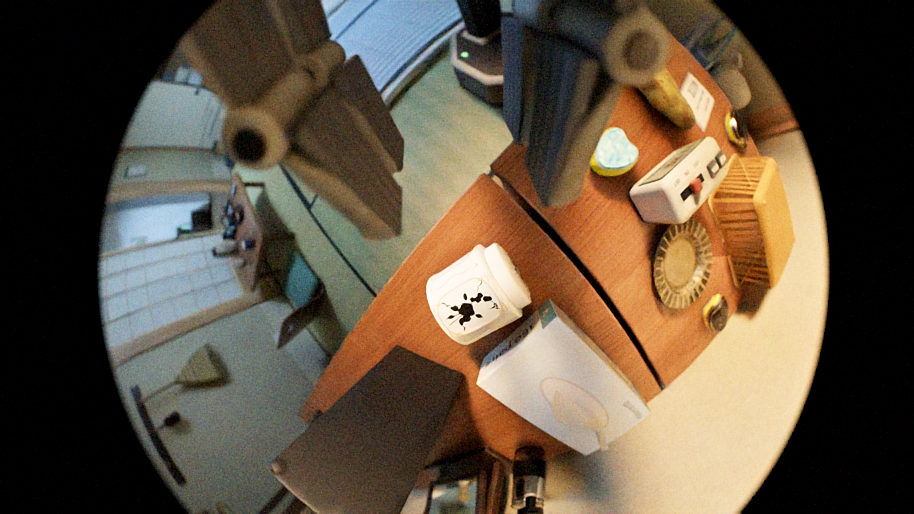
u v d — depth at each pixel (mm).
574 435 200
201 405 422
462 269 176
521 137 67
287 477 74
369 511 80
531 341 188
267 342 1098
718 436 78
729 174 114
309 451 105
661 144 154
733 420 71
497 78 586
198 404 407
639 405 172
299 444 105
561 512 170
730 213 116
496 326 178
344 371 340
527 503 141
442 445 326
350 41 779
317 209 1190
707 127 119
